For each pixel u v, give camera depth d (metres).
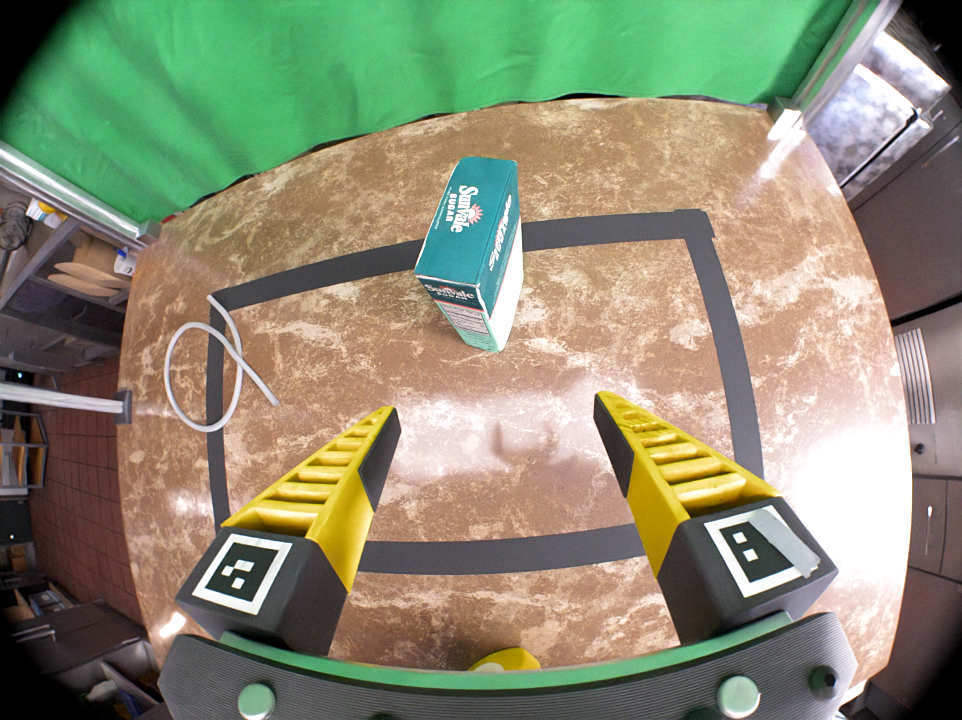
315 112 0.383
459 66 0.344
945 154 0.360
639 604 0.290
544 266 0.366
